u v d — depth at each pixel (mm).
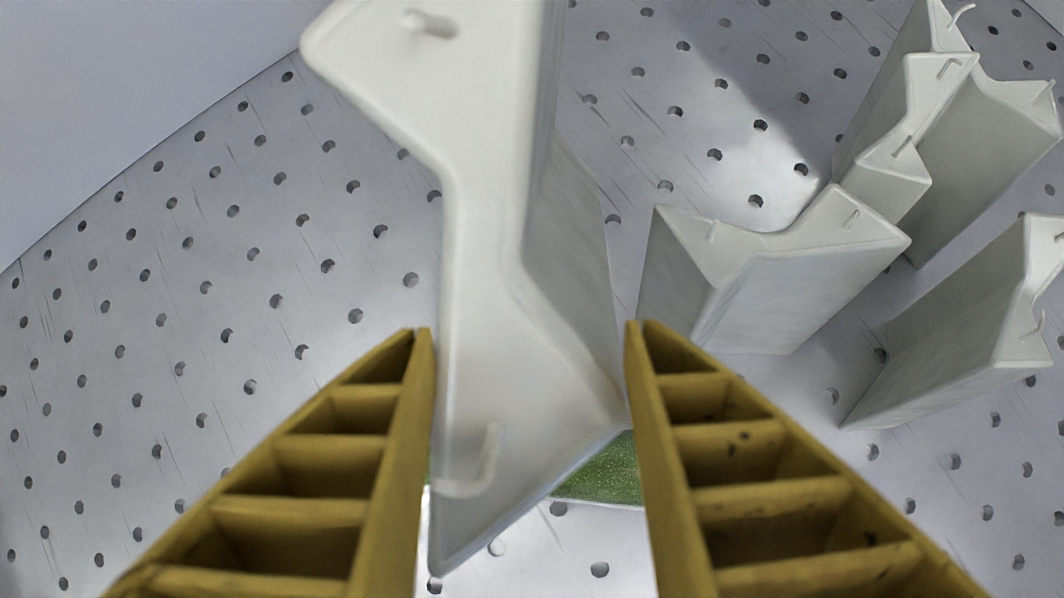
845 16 531
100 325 516
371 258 504
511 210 108
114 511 460
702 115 512
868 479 409
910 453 410
